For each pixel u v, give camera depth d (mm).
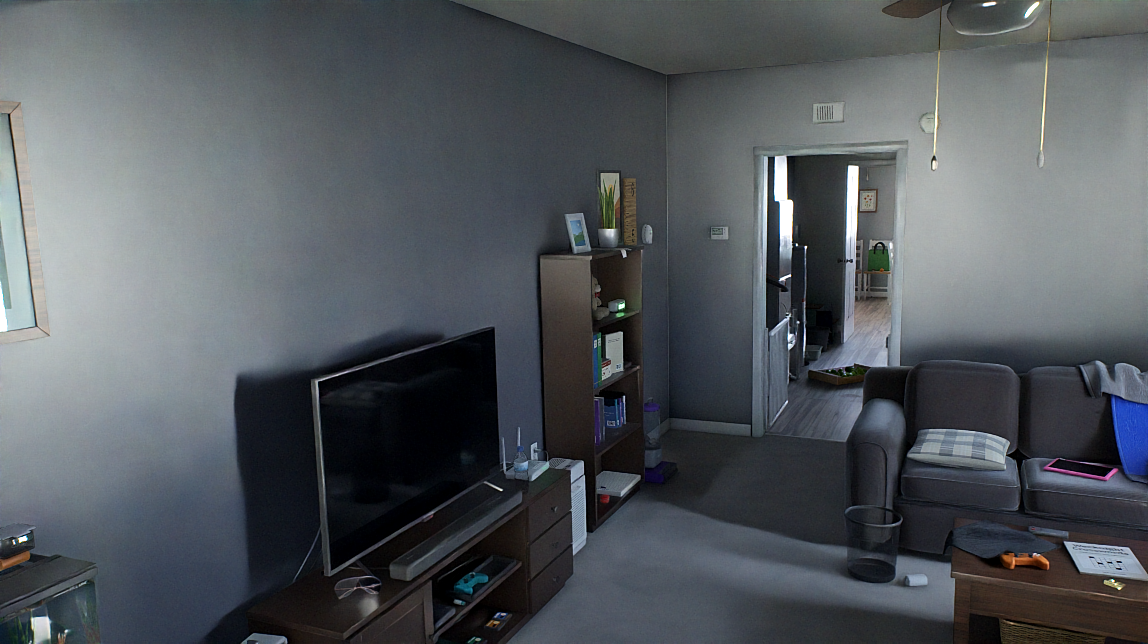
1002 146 5519
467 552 3763
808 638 3576
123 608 2414
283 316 2914
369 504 2978
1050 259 5504
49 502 2208
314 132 3013
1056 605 3020
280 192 2879
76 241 2241
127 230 2372
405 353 3131
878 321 11708
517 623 3613
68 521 2256
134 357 2407
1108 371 4343
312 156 3009
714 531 4699
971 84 5538
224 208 2669
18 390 2124
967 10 2377
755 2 3940
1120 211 5316
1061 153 5395
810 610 3809
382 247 3383
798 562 4292
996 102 5496
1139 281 5331
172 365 2521
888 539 4348
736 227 6285
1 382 2087
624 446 5377
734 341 6418
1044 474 4134
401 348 3523
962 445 4206
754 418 6429
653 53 5329
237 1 2686
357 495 2917
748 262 6287
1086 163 5350
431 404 3294
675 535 4656
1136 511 3842
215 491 2685
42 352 2174
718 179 6286
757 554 4395
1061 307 5520
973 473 4160
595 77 5176
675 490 5348
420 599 2912
